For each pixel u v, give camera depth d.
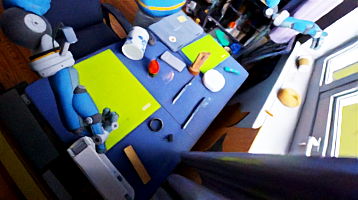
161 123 0.604
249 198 0.251
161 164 0.544
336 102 0.546
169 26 0.849
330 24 0.791
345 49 0.745
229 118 0.864
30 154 0.802
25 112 0.879
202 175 0.451
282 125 0.577
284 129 0.572
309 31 0.702
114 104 0.584
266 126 0.550
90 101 0.327
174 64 0.745
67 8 0.784
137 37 0.637
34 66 0.267
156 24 0.824
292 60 0.819
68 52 0.309
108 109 0.447
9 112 0.852
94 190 1.000
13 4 0.232
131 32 0.650
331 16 0.884
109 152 0.511
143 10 1.035
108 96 0.590
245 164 0.178
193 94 0.721
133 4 1.928
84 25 0.944
